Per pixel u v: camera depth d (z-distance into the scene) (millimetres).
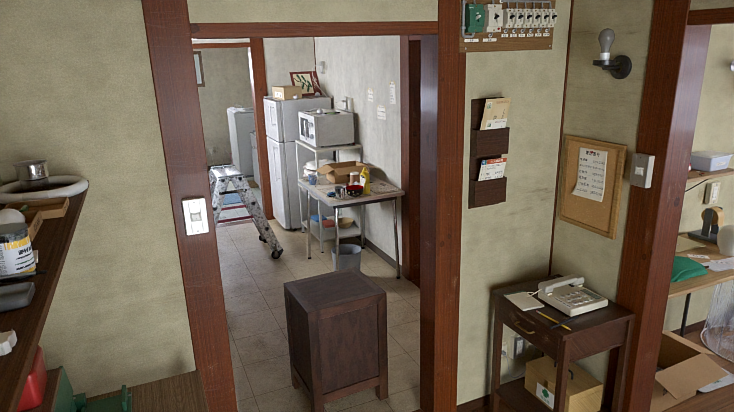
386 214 4150
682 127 1825
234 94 7682
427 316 2320
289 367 2897
